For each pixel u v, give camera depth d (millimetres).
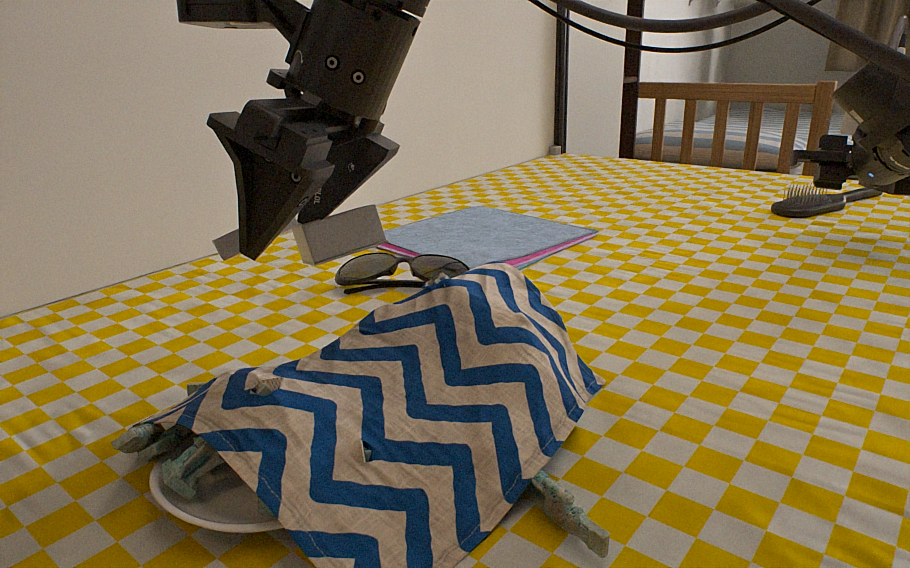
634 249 743
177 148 718
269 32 776
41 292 640
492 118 1161
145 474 381
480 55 1097
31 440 419
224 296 649
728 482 356
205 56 720
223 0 342
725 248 735
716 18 354
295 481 317
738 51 4123
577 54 1510
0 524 345
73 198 645
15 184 603
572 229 809
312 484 319
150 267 722
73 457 400
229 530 310
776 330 532
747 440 392
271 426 335
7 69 579
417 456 348
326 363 389
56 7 599
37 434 425
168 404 456
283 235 848
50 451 407
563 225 827
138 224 702
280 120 289
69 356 533
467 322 415
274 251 784
